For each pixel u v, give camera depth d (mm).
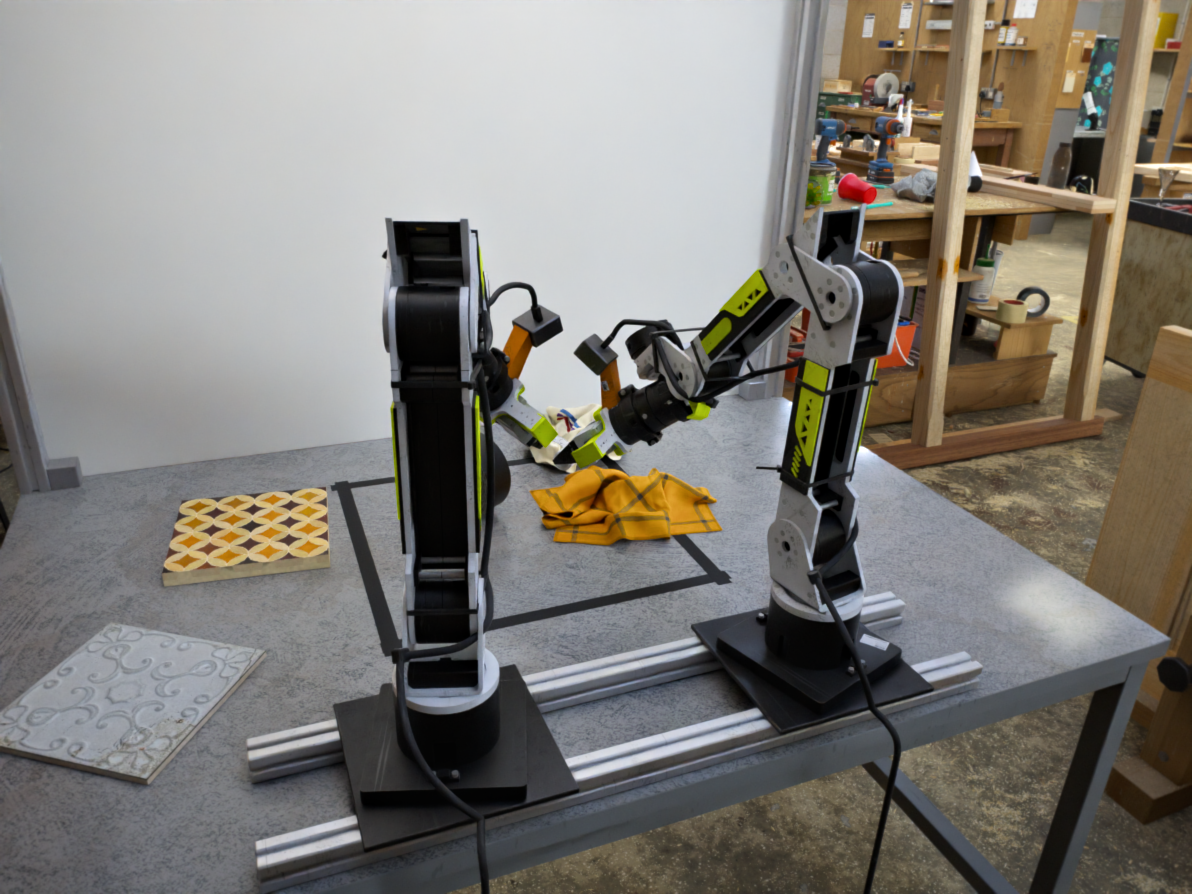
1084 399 3481
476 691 769
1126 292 3893
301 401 1474
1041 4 6891
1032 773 1880
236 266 1355
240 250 1348
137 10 1184
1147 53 3104
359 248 1413
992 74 7383
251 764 819
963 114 2881
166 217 1293
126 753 848
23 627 1035
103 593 1103
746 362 1008
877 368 3514
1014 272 6277
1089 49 7066
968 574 1202
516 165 1455
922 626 1090
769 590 1153
